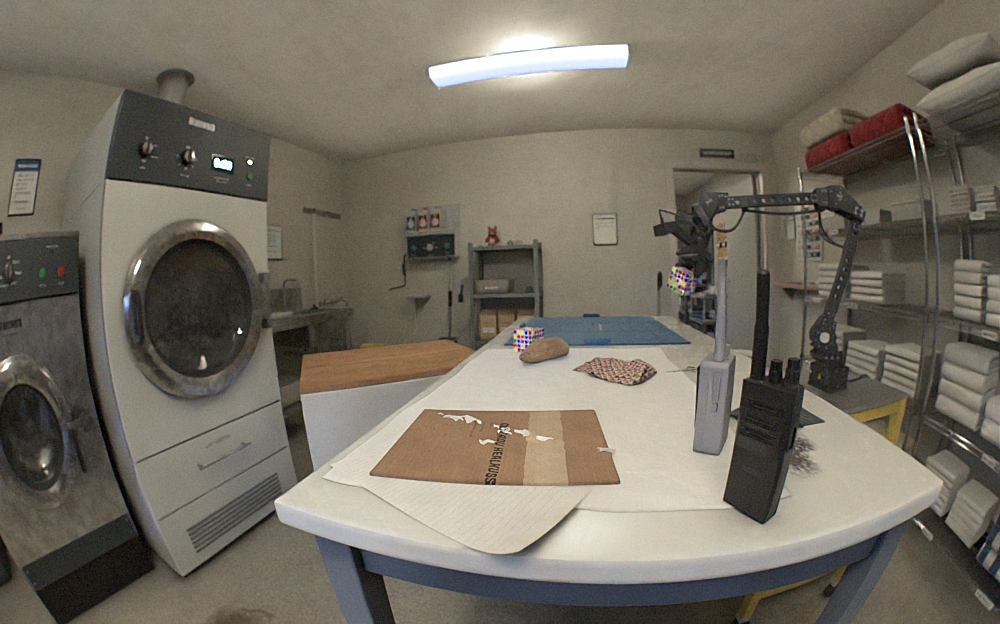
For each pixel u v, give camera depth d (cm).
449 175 345.4
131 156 79.5
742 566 22.0
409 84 218.2
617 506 31.4
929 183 71.1
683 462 38.0
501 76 205.1
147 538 90.7
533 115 282.3
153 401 94.1
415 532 29.0
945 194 79.8
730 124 269.7
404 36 162.9
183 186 106.3
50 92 51.9
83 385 72.3
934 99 49.8
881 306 119.1
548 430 49.8
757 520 25.3
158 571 83.6
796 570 24.4
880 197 141.9
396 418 56.4
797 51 139.0
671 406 55.8
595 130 312.0
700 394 38.8
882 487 22.0
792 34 125.1
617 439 46.1
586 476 36.8
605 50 176.2
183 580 86.2
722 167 289.7
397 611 100.5
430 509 32.5
